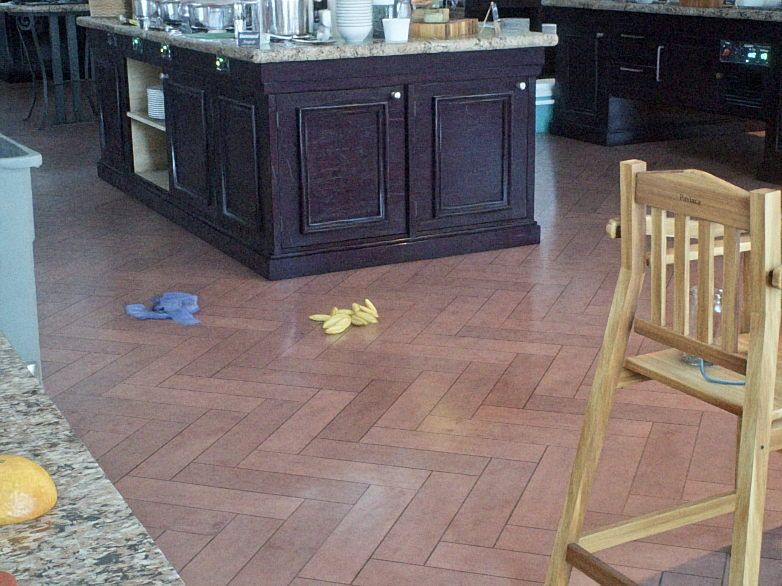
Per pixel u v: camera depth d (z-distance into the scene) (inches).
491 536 114.27
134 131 268.74
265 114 195.49
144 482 126.83
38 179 291.36
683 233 85.30
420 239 212.27
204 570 108.88
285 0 203.62
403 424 140.96
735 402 83.97
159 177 264.95
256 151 200.51
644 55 308.07
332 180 202.84
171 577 32.53
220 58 206.81
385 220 208.27
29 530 35.26
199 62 217.30
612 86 320.63
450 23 209.31
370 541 113.67
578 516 96.72
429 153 209.68
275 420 142.71
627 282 91.01
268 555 111.37
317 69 196.22
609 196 262.68
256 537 114.76
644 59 307.84
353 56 196.81
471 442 135.64
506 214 219.34
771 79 270.57
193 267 210.40
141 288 198.09
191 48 215.13
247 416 144.03
